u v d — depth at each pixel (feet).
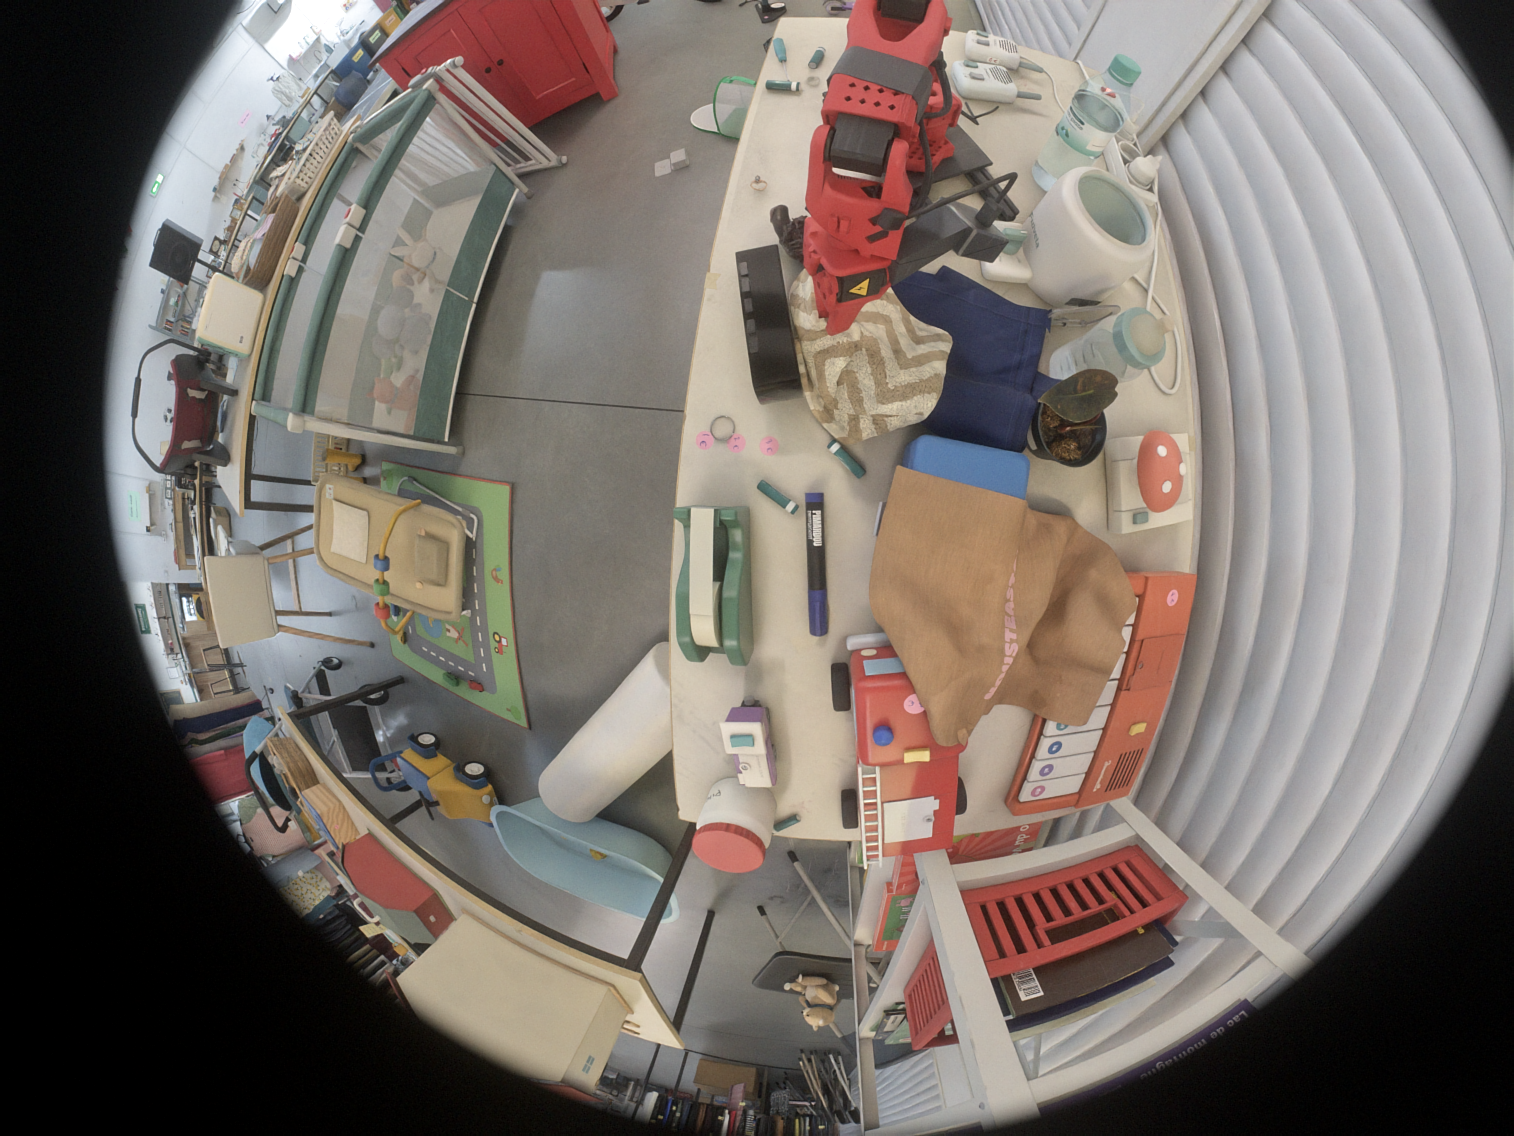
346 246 1.698
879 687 0.883
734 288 1.381
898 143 0.642
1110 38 1.874
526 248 4.094
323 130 1.538
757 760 0.994
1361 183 0.509
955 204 0.841
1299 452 1.054
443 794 2.173
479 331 3.927
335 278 1.689
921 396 1.136
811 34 1.635
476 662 3.271
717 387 1.327
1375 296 0.596
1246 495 1.368
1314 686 0.650
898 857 1.603
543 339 3.898
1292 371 1.107
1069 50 2.505
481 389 3.813
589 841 2.437
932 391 1.138
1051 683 1.091
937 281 1.367
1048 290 1.305
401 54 1.798
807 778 1.115
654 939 2.494
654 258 4.031
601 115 4.449
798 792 1.104
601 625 3.443
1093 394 0.947
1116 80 0.848
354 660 3.088
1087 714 0.997
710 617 0.984
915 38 0.604
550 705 3.262
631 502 3.641
